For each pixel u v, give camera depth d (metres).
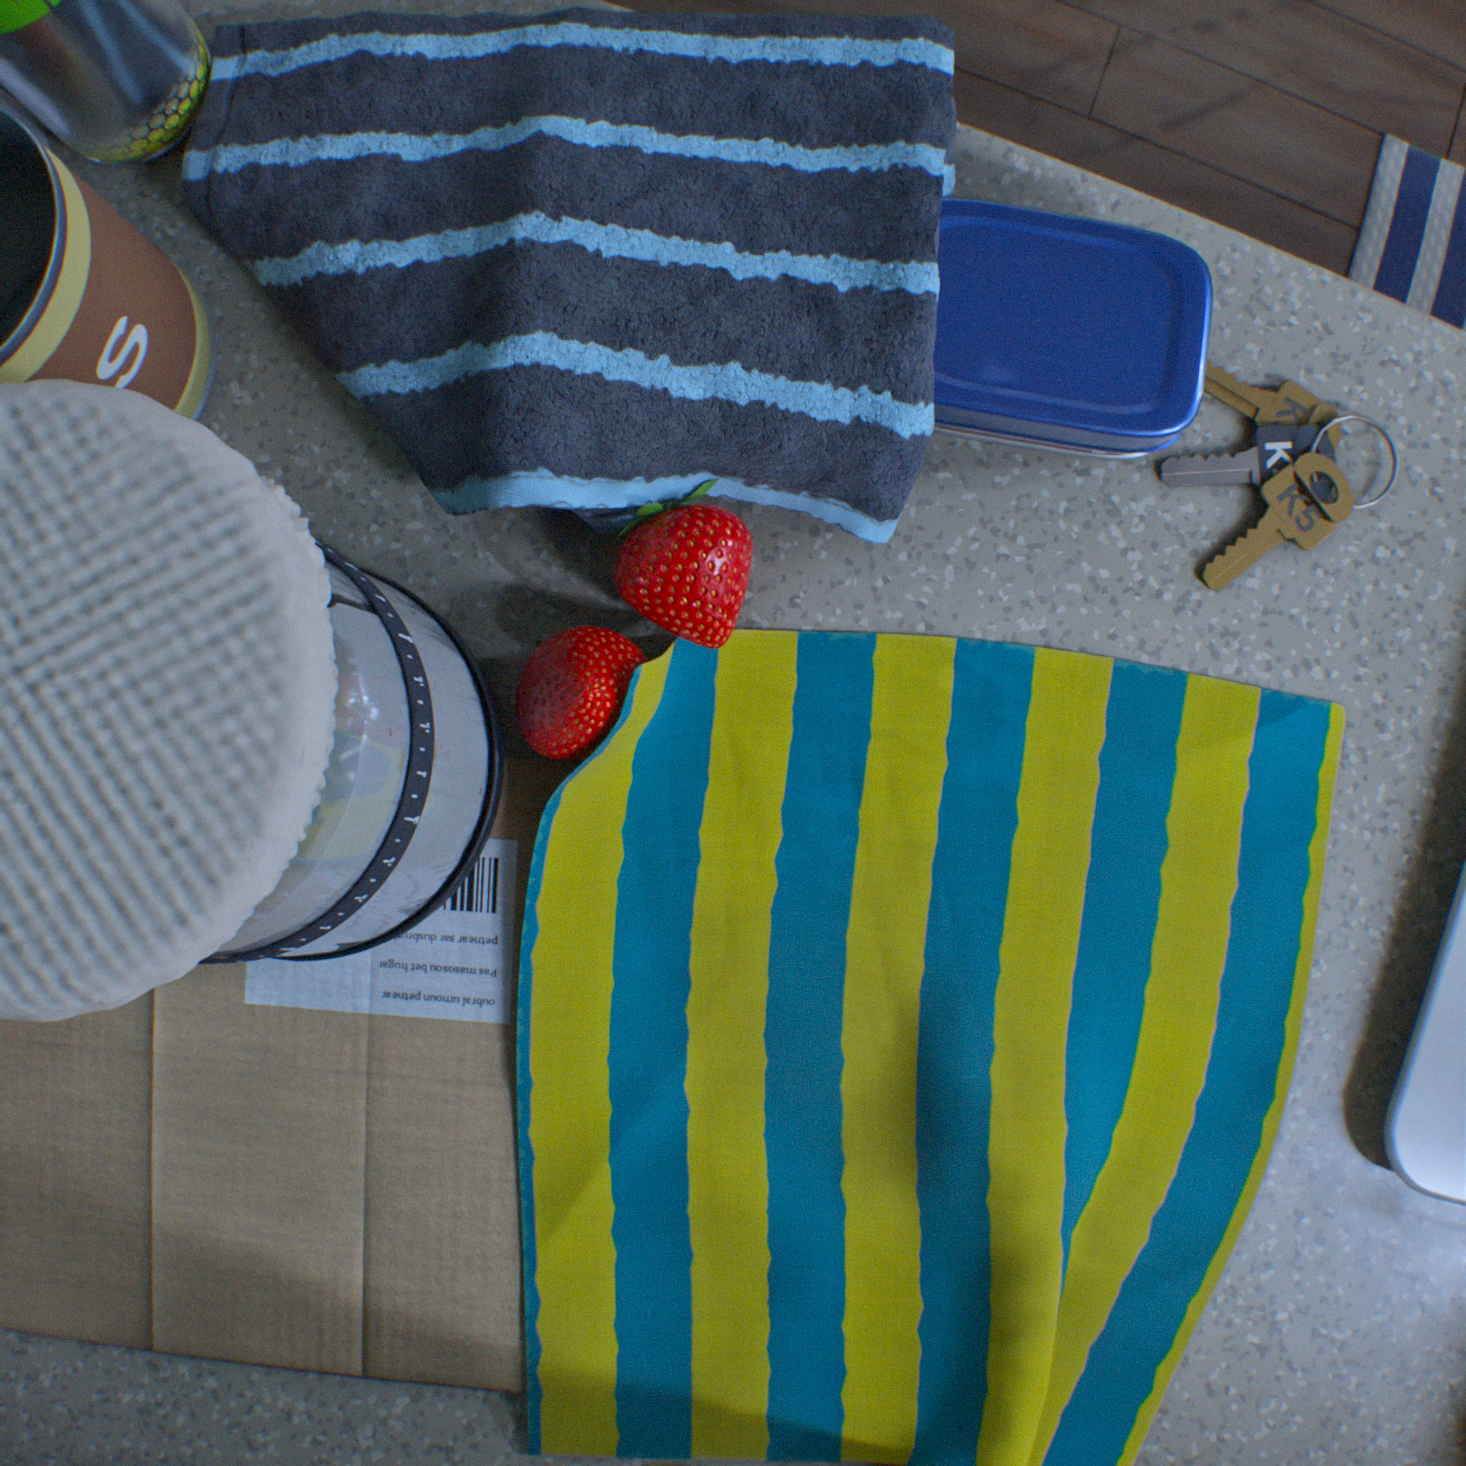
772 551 0.424
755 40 0.403
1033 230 0.393
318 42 0.414
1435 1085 0.400
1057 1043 0.415
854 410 0.381
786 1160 0.416
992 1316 0.402
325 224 0.400
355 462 0.425
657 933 0.419
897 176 0.385
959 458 0.425
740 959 0.419
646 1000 0.417
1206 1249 0.415
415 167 0.402
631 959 0.417
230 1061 0.415
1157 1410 0.414
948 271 0.393
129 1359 0.416
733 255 0.387
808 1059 0.418
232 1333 0.412
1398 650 0.422
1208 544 0.424
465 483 0.393
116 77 0.378
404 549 0.424
